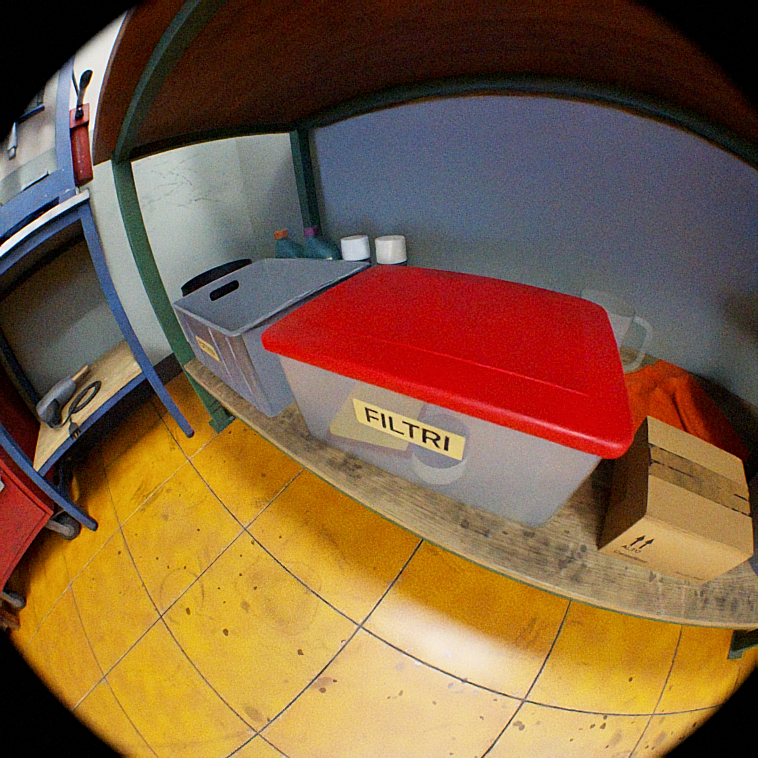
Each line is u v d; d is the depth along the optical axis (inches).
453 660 12.33
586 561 8.97
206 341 18.00
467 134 19.18
